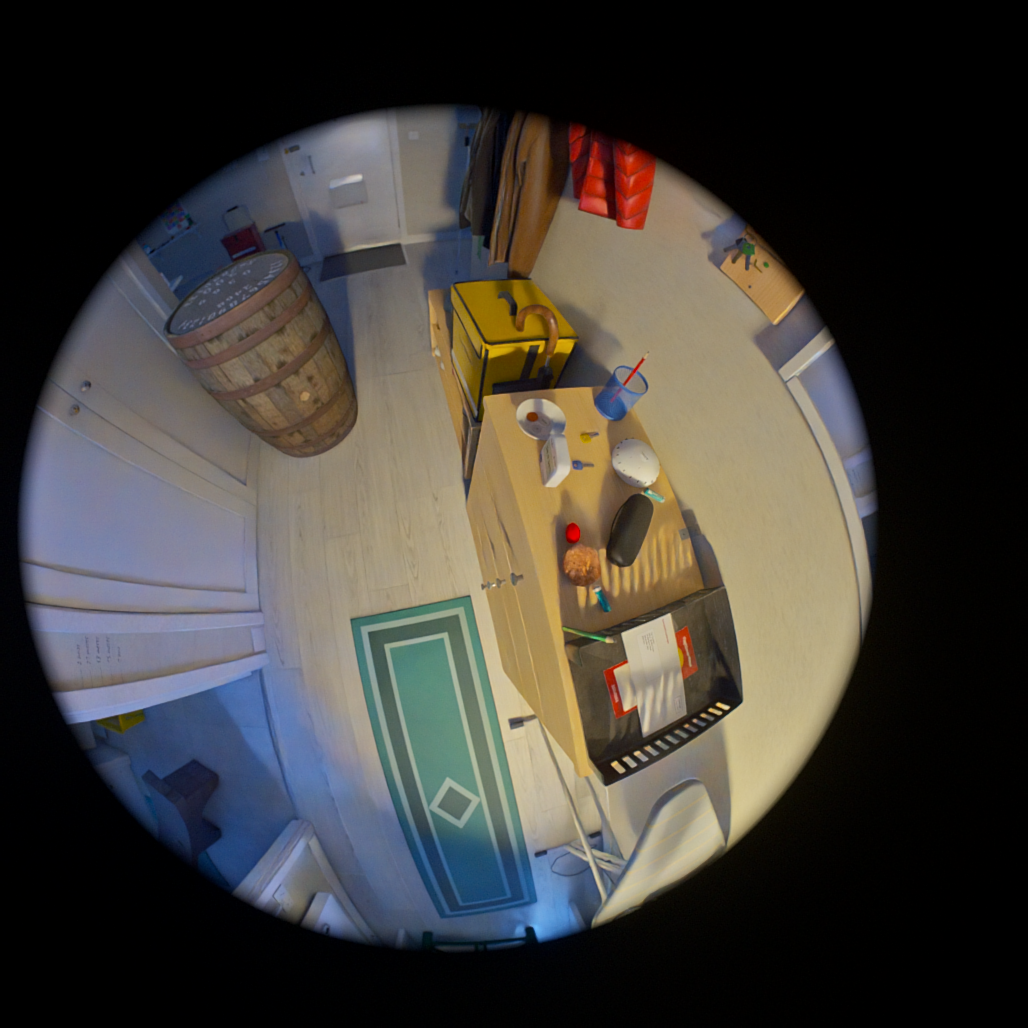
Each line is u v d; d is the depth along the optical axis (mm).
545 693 524
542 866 815
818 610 202
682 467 469
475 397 841
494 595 959
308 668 1121
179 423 814
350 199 1532
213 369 703
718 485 390
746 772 268
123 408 532
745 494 335
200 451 939
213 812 838
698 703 377
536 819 915
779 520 275
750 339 239
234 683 1084
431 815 927
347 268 1989
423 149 1149
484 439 651
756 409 276
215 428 1044
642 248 345
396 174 1367
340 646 1152
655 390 485
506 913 691
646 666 400
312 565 1251
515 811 929
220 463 1070
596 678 402
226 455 1119
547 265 680
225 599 962
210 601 875
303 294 732
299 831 803
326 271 1992
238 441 1225
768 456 277
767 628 300
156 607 619
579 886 737
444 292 1175
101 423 451
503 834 890
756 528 322
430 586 1229
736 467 344
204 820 794
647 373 490
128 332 487
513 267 686
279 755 992
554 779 977
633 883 210
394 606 1201
